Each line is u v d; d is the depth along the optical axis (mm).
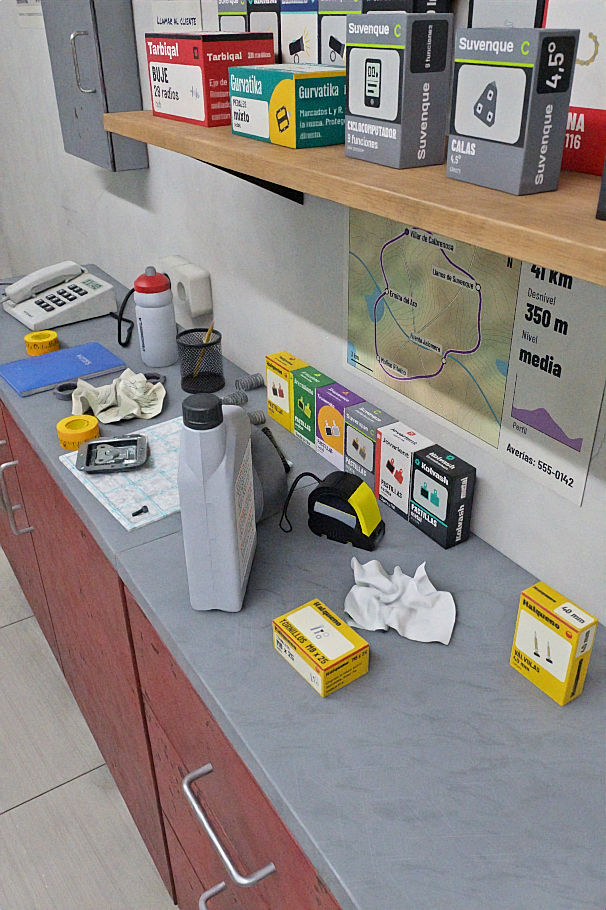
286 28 955
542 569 930
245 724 752
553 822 657
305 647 786
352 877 618
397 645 842
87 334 1665
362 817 664
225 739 791
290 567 962
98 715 1550
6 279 2017
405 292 1002
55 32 1628
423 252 950
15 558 2078
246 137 867
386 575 932
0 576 2374
